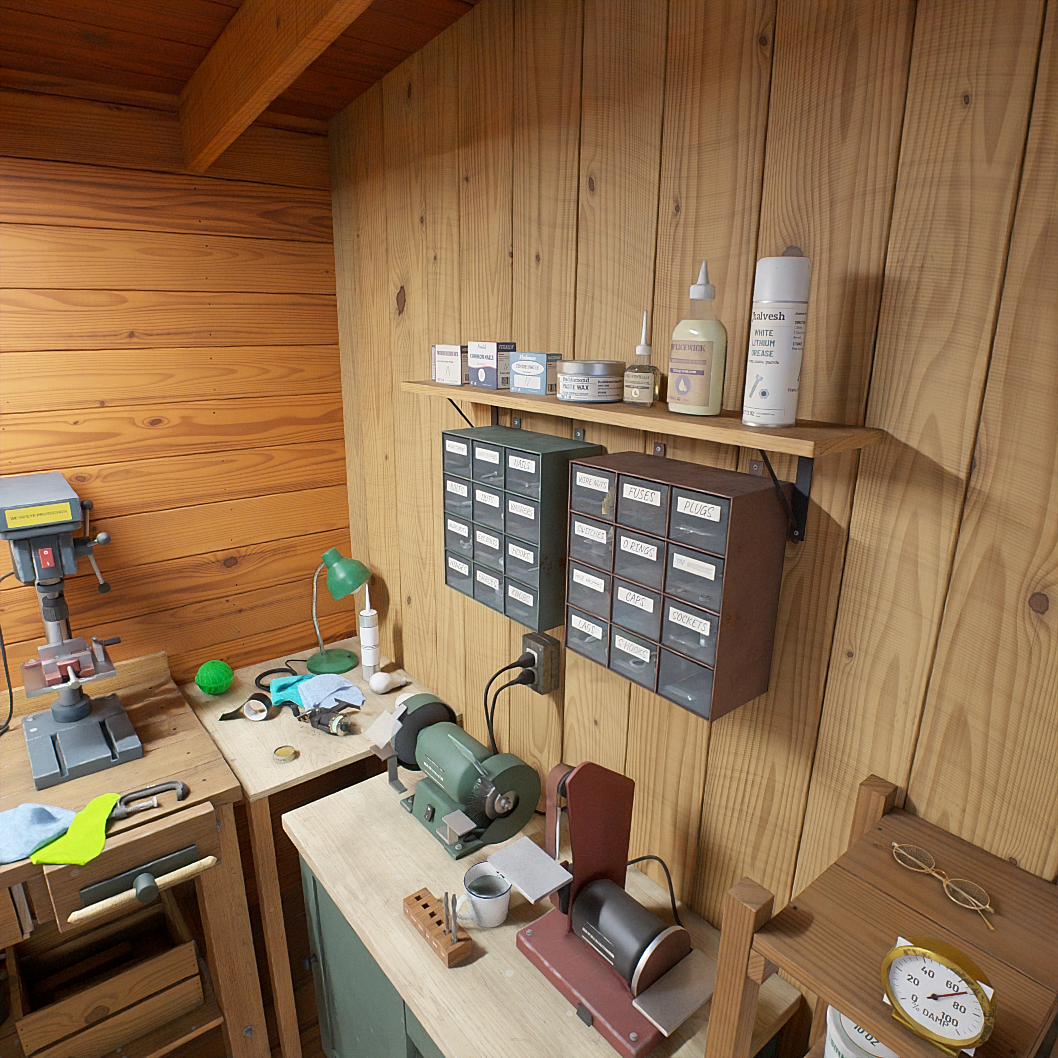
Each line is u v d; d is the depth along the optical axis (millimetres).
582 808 1141
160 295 1715
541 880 1101
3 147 1455
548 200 1275
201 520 1903
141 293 1688
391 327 1789
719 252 1021
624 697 1347
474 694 1779
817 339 930
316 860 1404
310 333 1976
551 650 1459
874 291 861
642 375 1039
